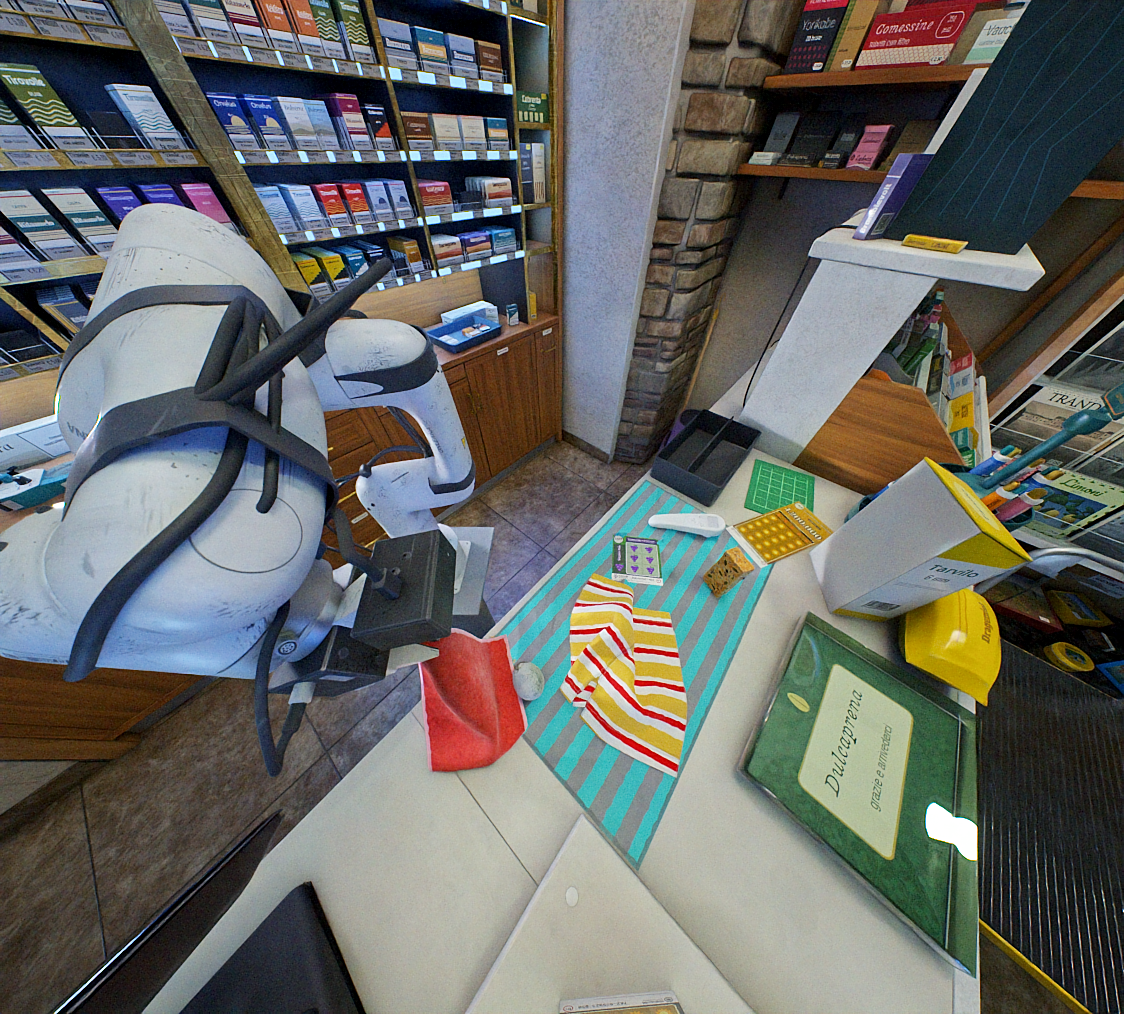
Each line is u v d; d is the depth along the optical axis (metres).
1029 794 0.655
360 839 0.333
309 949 0.272
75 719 0.995
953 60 0.931
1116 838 0.616
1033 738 0.718
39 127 0.573
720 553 0.573
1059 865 0.591
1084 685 0.793
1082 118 0.373
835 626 0.490
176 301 0.150
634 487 0.679
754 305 1.580
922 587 0.408
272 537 0.134
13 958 0.871
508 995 0.254
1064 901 0.563
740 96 0.995
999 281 0.419
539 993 0.255
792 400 0.658
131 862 0.989
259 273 0.218
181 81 0.610
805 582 0.539
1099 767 0.687
